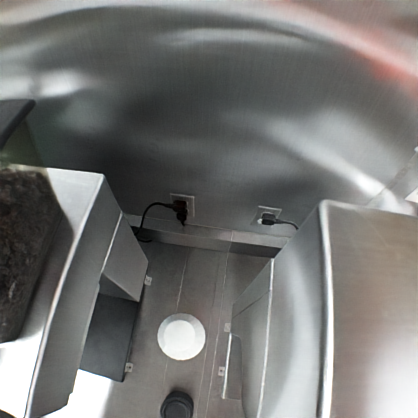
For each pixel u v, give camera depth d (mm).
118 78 379
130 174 620
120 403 598
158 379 646
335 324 167
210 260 853
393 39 244
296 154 477
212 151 509
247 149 489
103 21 290
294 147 462
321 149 452
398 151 409
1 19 270
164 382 643
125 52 335
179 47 323
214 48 318
